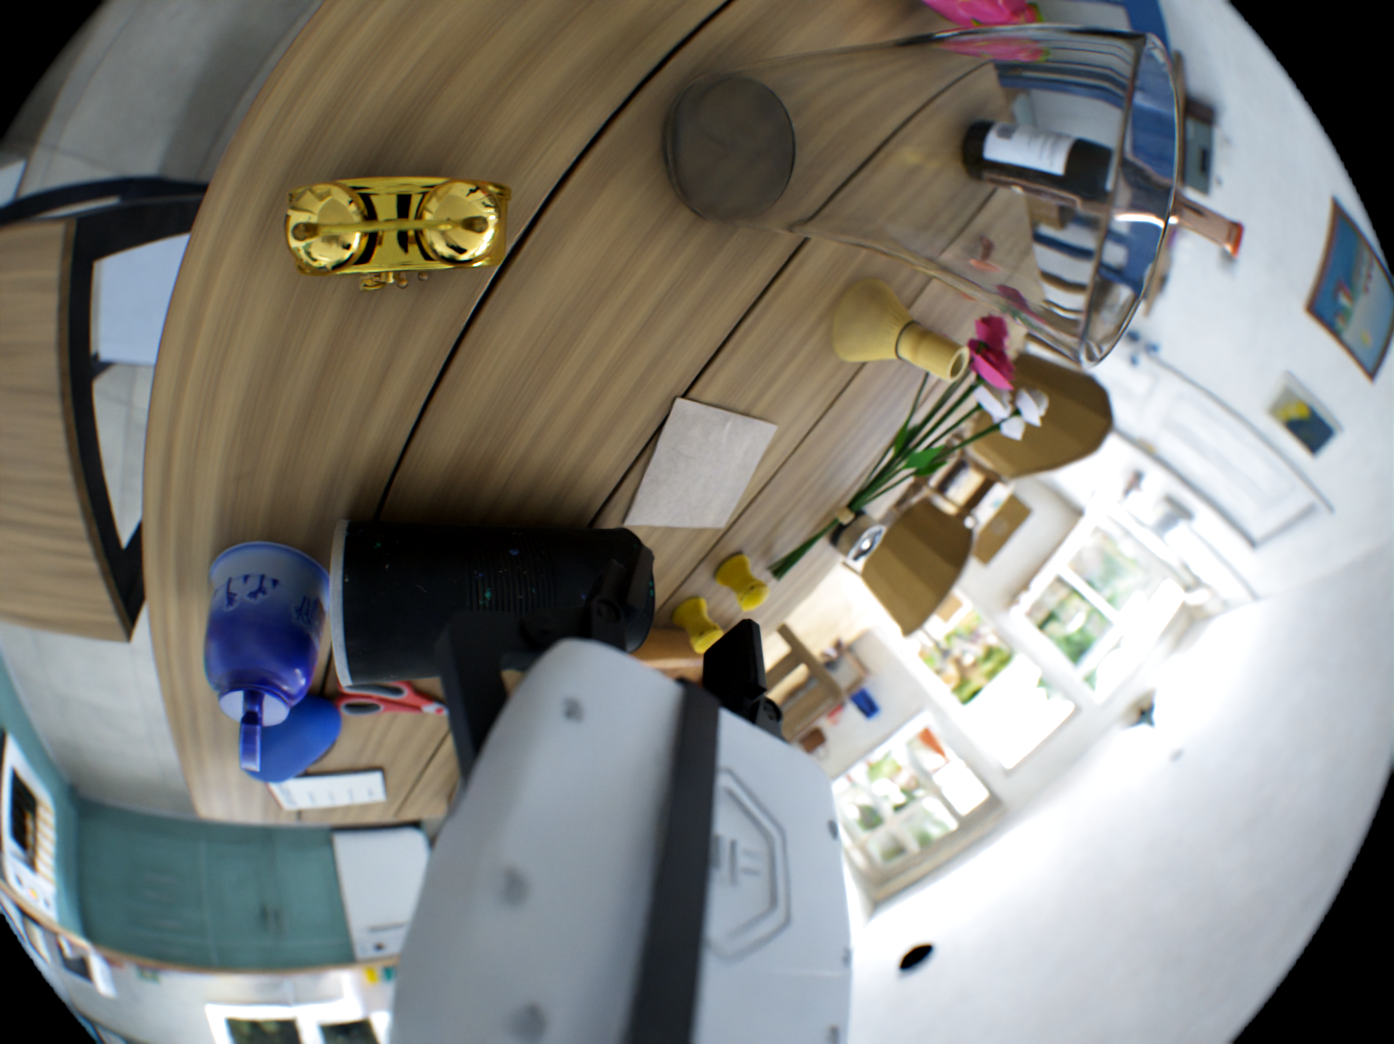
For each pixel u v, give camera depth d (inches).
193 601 7.73
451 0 3.69
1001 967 41.67
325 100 3.96
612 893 2.14
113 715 28.87
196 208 7.18
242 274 5.01
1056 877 54.74
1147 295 32.91
